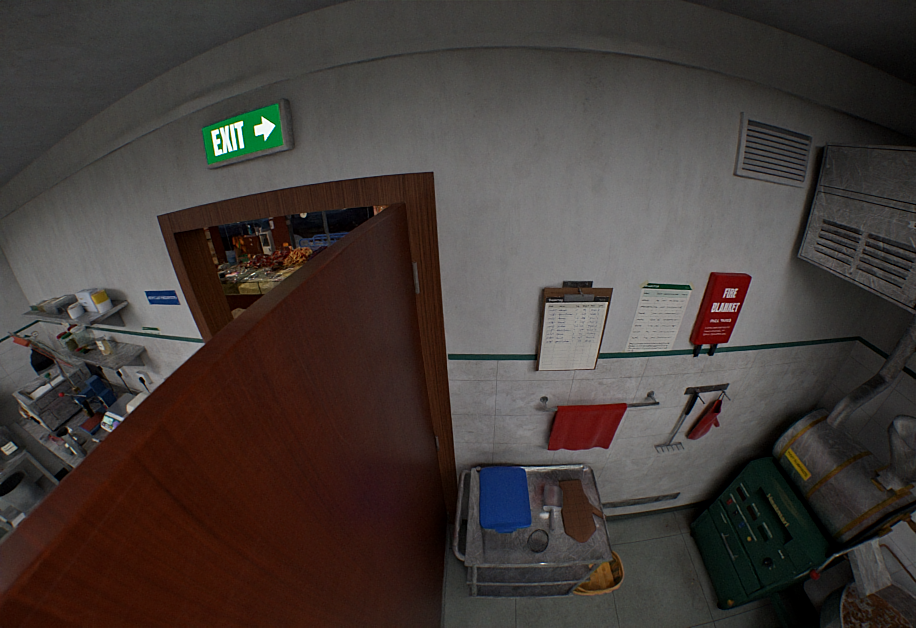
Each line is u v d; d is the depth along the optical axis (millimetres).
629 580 1278
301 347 288
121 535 80
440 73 694
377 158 814
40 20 227
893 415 652
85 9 268
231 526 155
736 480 1148
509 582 1030
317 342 323
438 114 746
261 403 216
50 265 1171
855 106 485
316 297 325
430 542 969
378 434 515
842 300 819
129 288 1149
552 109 711
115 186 890
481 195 841
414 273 899
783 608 734
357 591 326
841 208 540
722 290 843
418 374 940
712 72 584
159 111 746
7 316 1240
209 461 151
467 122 751
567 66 652
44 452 1405
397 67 691
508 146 771
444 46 639
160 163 841
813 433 836
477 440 1311
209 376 164
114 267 1098
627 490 1472
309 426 289
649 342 1006
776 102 576
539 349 1016
